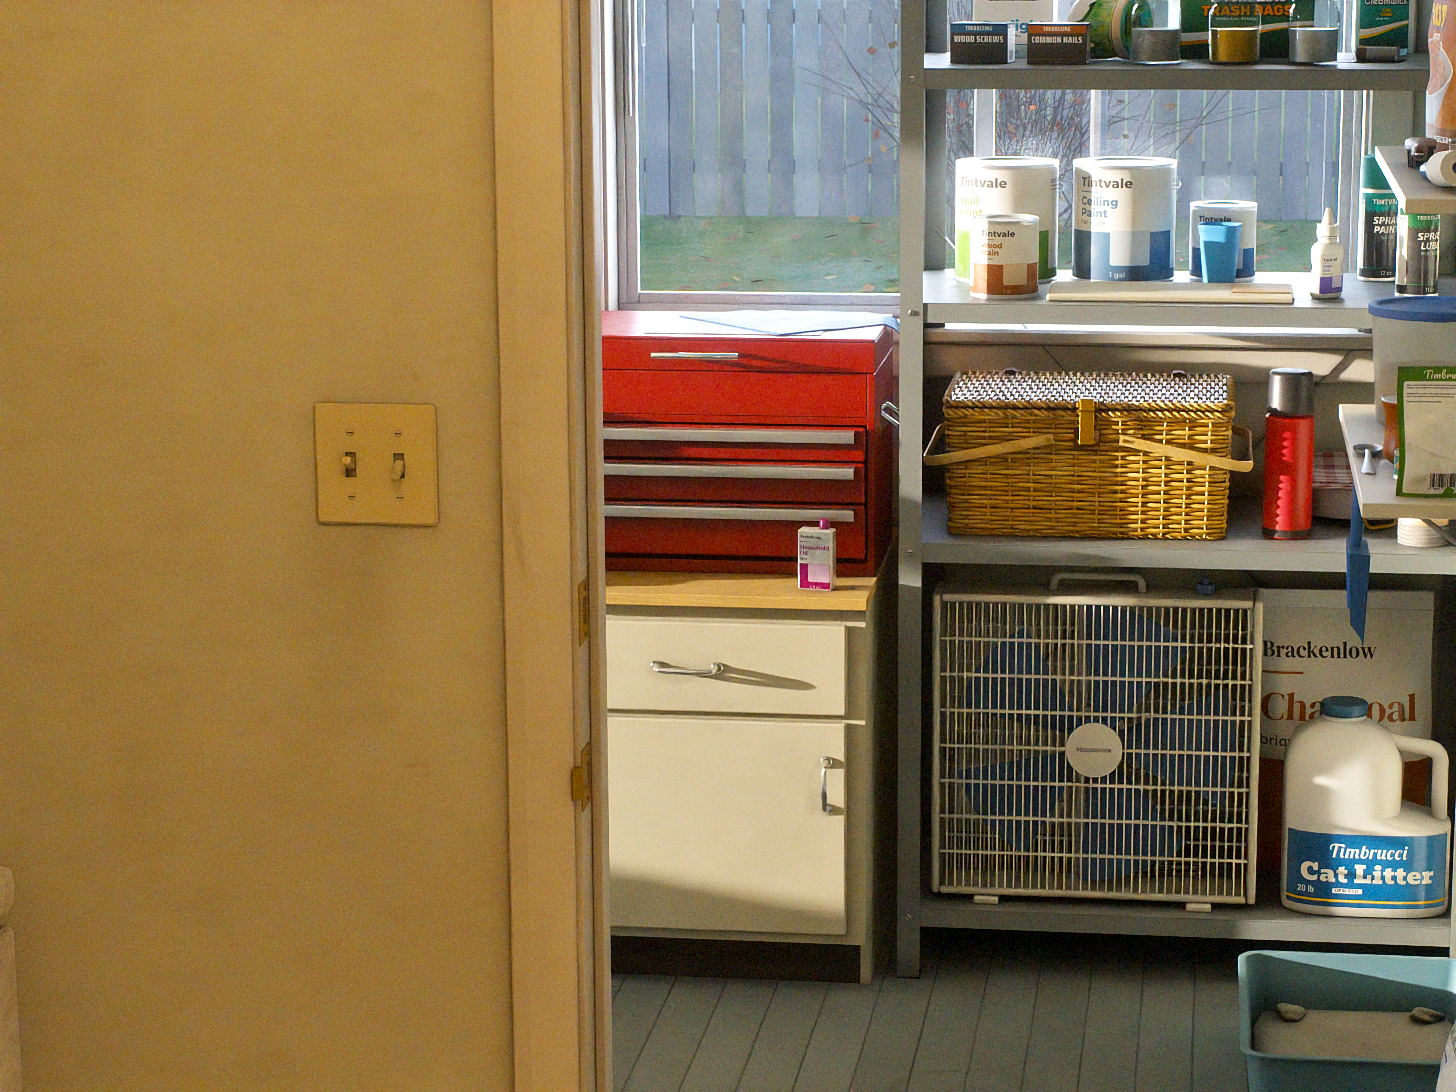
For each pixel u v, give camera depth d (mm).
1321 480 5302
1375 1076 4617
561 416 3024
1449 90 4515
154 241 3055
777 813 5177
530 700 3078
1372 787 5195
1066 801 5703
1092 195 5299
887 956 5442
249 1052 3206
